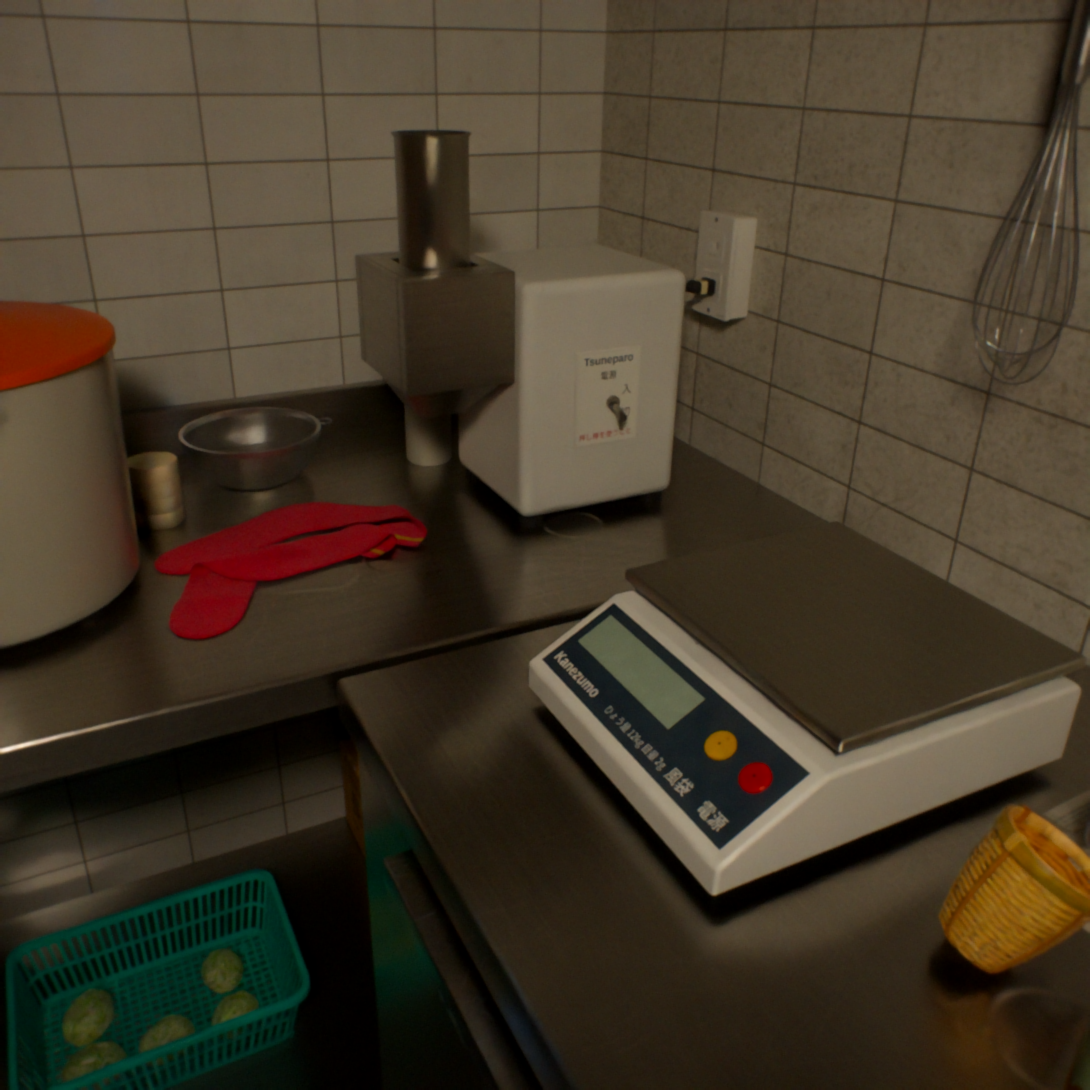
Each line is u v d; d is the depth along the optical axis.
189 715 0.823
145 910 1.378
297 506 1.165
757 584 0.801
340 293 1.354
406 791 0.724
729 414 1.283
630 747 0.707
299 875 1.561
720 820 0.633
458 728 0.792
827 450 1.133
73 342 0.860
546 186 1.425
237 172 1.238
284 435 1.372
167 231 1.229
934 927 0.616
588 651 0.794
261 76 1.208
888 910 0.628
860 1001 0.567
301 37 1.211
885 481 1.062
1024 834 0.598
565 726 0.773
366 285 1.064
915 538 1.039
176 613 0.942
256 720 0.853
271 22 1.191
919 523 1.030
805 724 0.647
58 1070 1.263
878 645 0.719
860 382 1.068
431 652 0.907
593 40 1.372
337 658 0.881
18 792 1.430
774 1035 0.547
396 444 1.361
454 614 0.952
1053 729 0.722
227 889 1.424
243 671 0.861
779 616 0.755
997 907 0.556
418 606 0.965
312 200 1.290
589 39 1.369
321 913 1.493
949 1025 0.554
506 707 0.818
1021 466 0.909
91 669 0.862
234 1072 1.261
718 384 1.293
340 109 1.262
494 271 1.007
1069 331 0.844
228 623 0.927
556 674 0.791
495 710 0.814
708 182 1.236
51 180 1.155
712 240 1.195
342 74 1.248
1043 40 0.820
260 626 0.929
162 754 1.509
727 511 1.174
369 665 0.882
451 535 1.108
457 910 0.647
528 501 1.105
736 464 1.290
